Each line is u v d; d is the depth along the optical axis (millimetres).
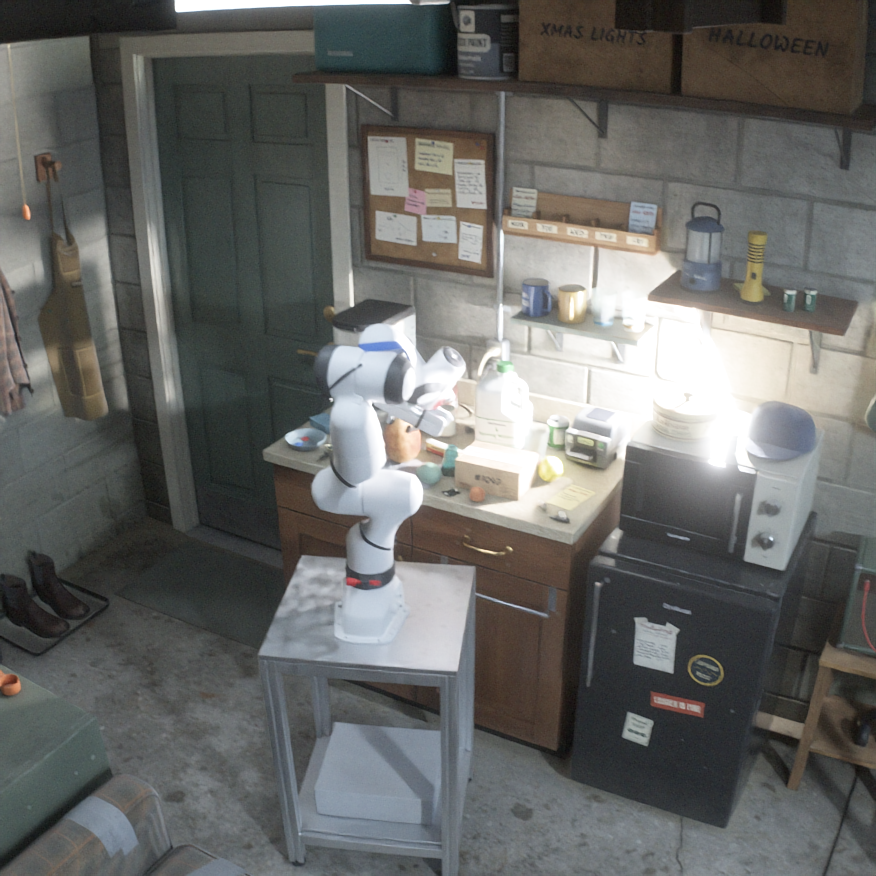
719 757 2635
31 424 3759
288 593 2583
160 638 3663
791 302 2464
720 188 2653
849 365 2660
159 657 3560
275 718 2448
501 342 3145
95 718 2231
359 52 2655
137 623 3745
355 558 2404
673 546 2651
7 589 3626
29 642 3608
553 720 2936
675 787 2755
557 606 2758
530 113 2839
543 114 2821
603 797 2931
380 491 2318
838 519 2852
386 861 2717
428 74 2614
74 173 3660
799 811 2823
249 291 3719
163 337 3961
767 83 2148
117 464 4236
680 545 2654
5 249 3458
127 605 3851
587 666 2739
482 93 2888
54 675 3444
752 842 2727
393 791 2645
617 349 3006
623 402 3066
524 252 3033
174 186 3703
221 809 2891
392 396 2128
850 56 2031
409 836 2620
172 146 3631
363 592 2413
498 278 3076
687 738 2664
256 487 4128
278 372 3805
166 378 4040
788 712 3194
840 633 2686
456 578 2642
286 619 2481
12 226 3461
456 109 2950
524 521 2668
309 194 3419
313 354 3591
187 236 3780
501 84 2444
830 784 2915
